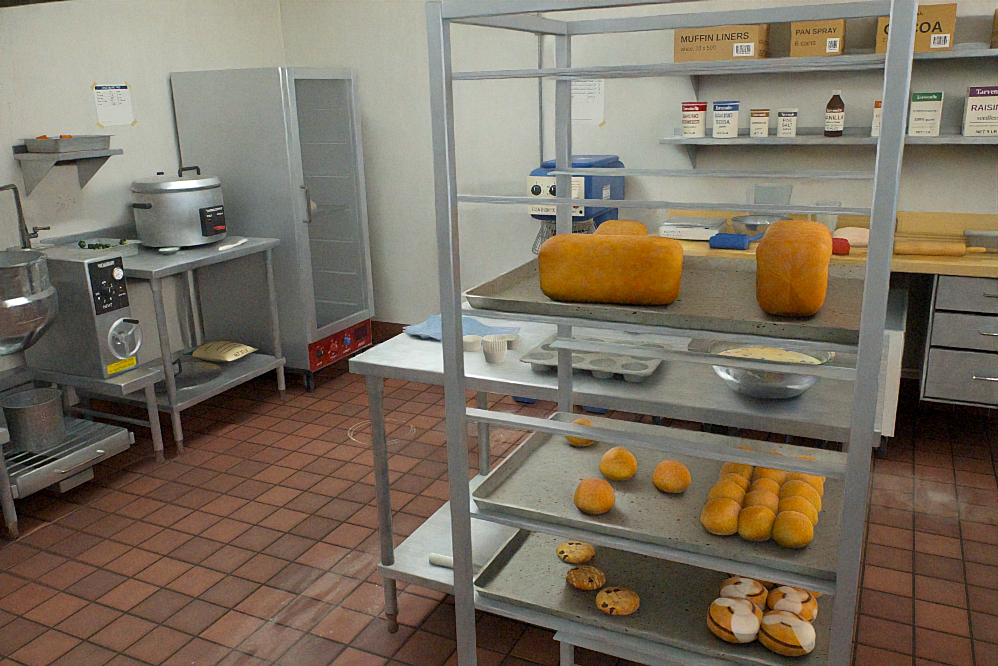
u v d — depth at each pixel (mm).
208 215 4076
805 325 1170
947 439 3827
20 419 3333
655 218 4547
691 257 1670
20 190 3814
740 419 1860
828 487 1558
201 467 3773
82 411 3955
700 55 3957
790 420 1811
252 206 4449
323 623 2625
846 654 1224
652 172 1678
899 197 3997
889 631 2506
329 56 5180
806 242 1259
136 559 3025
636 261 1355
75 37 3990
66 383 3695
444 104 1275
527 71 1231
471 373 2163
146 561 3010
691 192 4425
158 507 3409
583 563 1677
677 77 4301
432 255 5234
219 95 4349
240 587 2832
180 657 2485
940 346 3733
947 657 2386
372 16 4976
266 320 4621
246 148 4363
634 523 1450
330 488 3530
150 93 4414
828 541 1375
